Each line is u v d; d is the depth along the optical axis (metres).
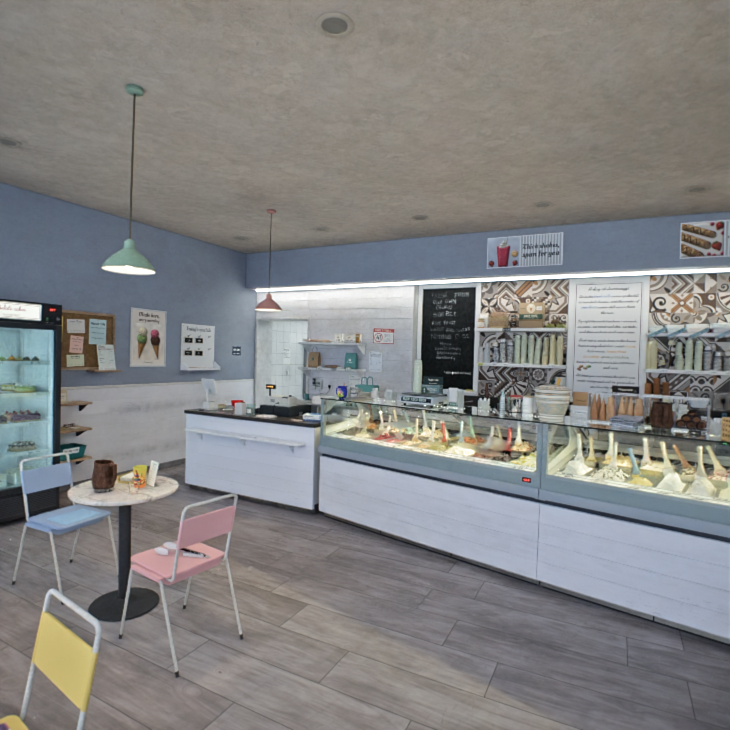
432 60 2.557
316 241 6.814
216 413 5.283
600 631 2.818
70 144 3.724
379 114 3.162
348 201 4.995
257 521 4.552
